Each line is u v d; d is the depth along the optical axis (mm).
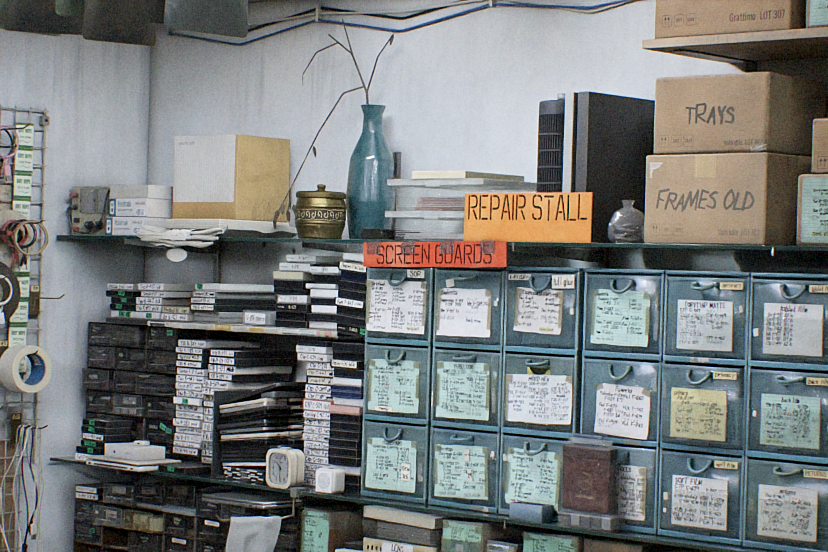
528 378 4153
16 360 4906
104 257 5272
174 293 5027
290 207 4748
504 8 4547
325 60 4927
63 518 5195
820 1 3688
